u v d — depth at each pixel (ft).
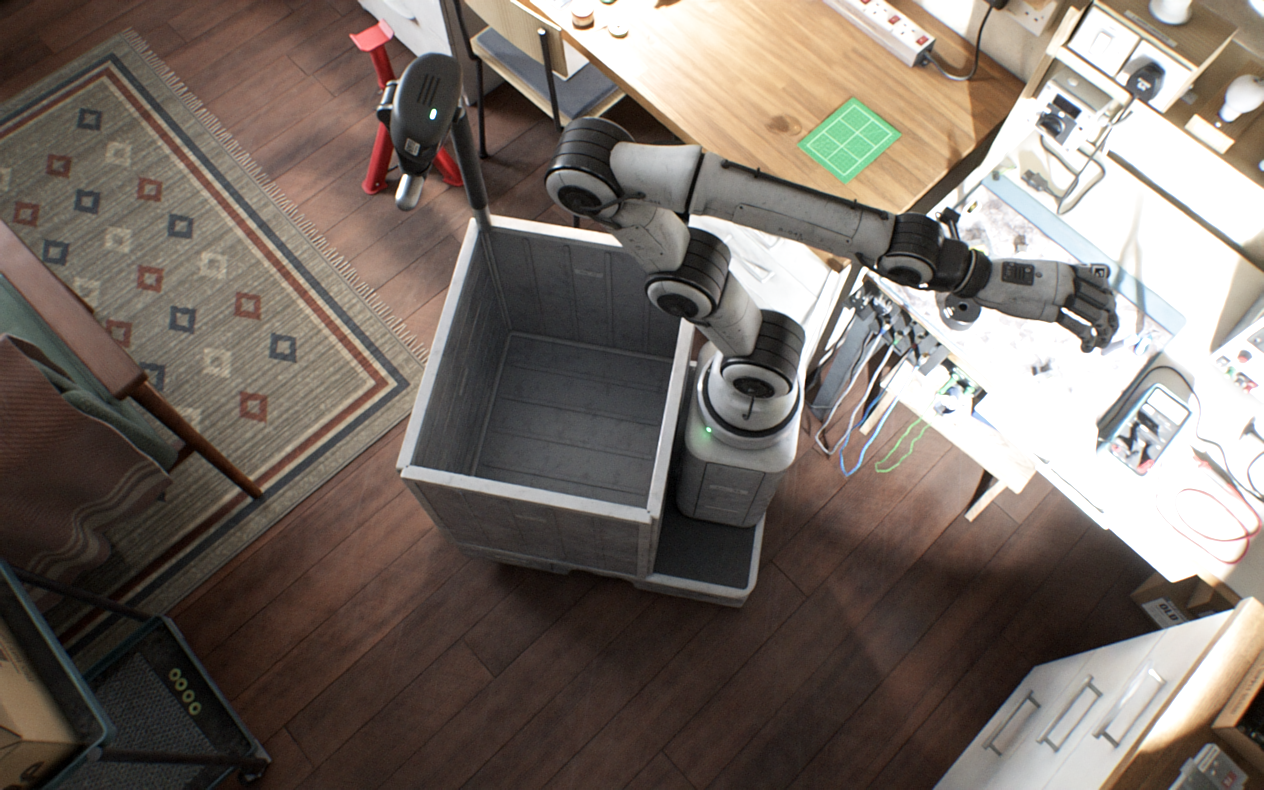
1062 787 4.563
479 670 7.064
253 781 6.680
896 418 7.928
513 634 7.175
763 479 5.767
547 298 6.873
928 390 7.142
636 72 6.337
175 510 7.534
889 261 3.771
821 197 3.781
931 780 6.764
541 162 8.980
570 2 6.582
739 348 4.847
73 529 5.484
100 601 5.939
